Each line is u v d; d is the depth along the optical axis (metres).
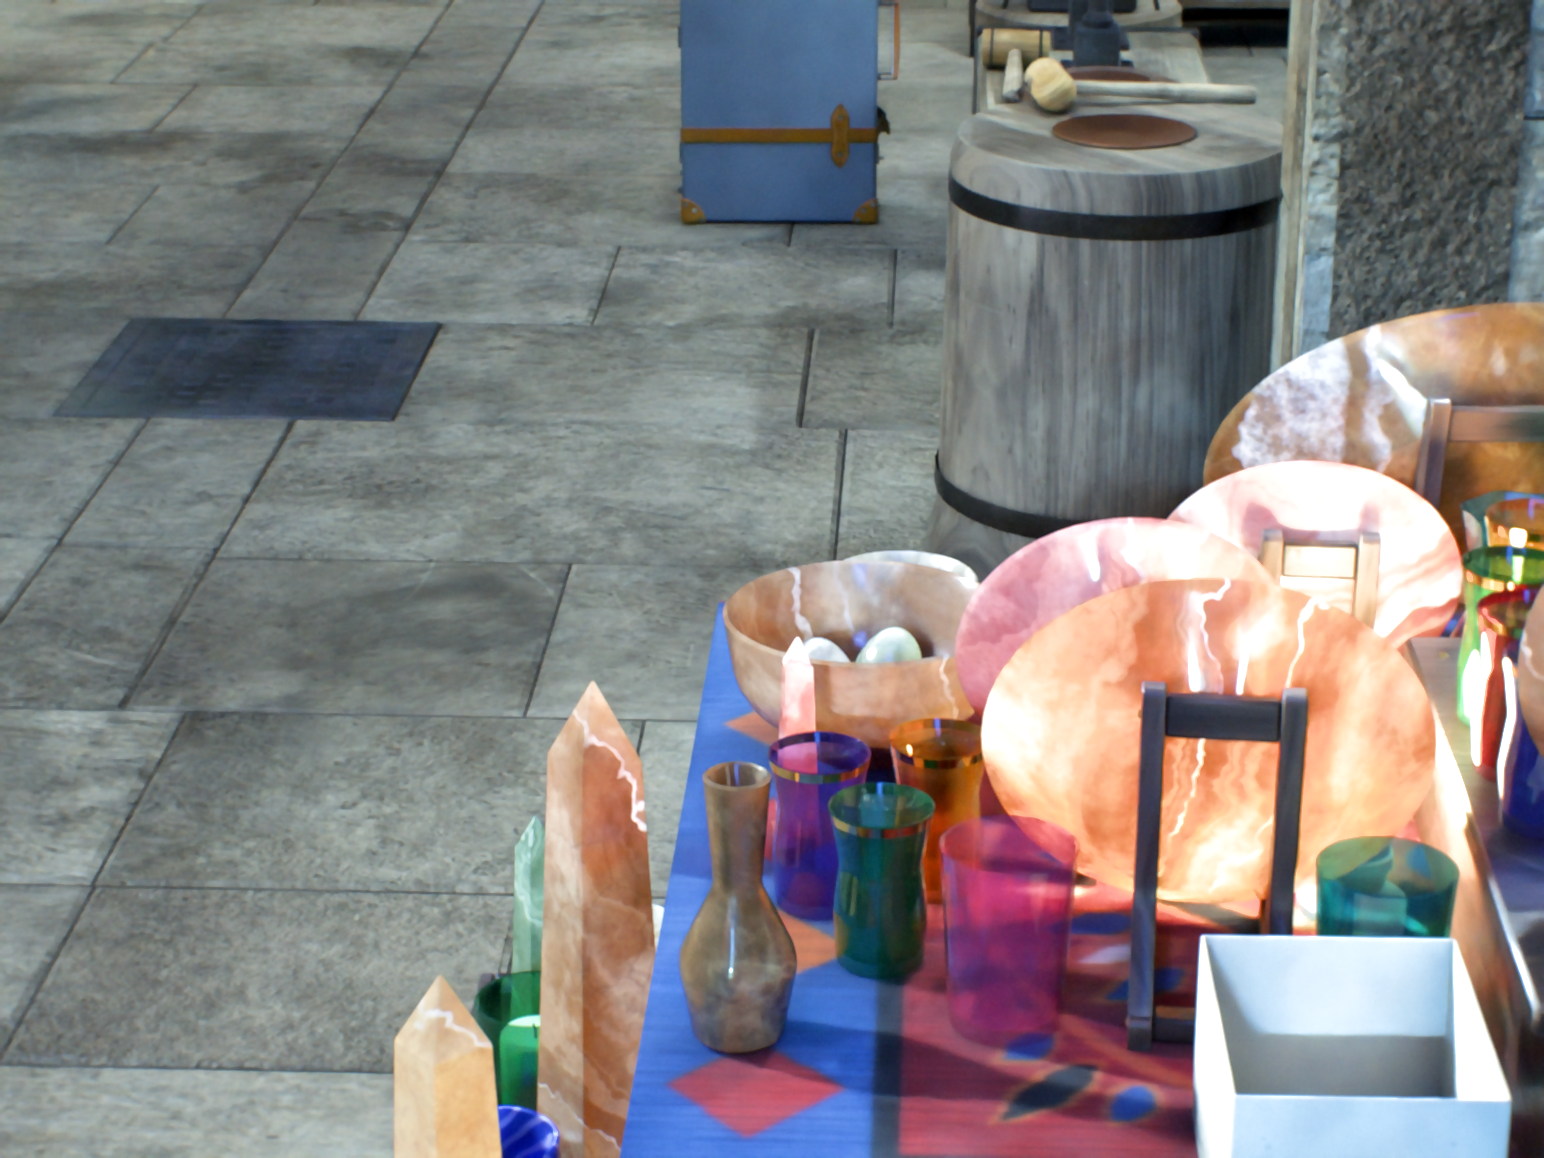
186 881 3.728
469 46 8.024
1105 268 4.332
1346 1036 1.550
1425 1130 1.398
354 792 3.952
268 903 3.675
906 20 8.320
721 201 6.422
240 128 7.207
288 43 8.055
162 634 4.435
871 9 6.282
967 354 4.505
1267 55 7.919
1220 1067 1.442
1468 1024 1.487
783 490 4.973
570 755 1.824
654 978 1.698
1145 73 5.059
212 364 5.576
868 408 5.349
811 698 1.815
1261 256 4.399
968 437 4.539
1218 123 4.558
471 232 6.384
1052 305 4.373
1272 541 1.871
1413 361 1.983
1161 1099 1.582
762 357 5.613
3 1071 3.323
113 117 7.304
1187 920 1.759
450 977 3.510
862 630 2.025
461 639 4.407
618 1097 1.887
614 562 4.691
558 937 1.868
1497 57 3.804
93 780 3.985
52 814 3.894
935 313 5.861
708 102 6.350
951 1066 1.612
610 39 8.114
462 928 3.617
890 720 1.883
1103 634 1.620
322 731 4.123
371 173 6.827
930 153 6.989
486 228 6.412
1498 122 3.832
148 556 4.708
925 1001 1.674
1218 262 4.352
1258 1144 1.403
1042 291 4.374
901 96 7.504
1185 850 1.665
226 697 4.225
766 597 1.994
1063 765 1.651
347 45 8.043
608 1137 1.891
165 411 5.334
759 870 1.600
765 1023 1.614
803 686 1.812
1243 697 1.591
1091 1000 1.675
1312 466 1.891
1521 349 1.977
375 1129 3.215
